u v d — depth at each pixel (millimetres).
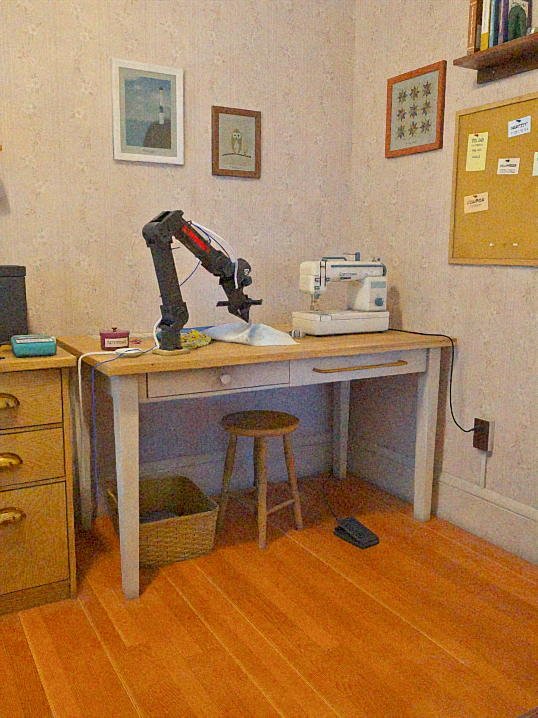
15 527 1862
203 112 2600
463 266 2444
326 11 2814
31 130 2293
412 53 2598
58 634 1803
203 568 2185
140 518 2426
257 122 2704
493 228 2294
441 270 2544
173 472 2736
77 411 2384
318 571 2171
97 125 2403
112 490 2461
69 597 1987
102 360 1894
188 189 2614
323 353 2164
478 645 1769
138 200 2519
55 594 1963
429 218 2581
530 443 2237
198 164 2621
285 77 2760
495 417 2362
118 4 2380
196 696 1557
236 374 2069
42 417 1856
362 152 2914
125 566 1969
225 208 2707
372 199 2876
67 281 2428
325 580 2112
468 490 2476
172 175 2573
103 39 2371
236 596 2009
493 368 2354
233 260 2759
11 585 1879
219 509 2273
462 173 2400
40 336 1968
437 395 2511
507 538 2328
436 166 2528
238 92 2663
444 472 2600
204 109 2601
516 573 2169
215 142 2620
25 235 2332
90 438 2557
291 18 2736
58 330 2437
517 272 2234
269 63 2714
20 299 2161
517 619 1897
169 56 2501
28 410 1834
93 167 2417
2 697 1548
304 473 3080
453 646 1764
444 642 1781
